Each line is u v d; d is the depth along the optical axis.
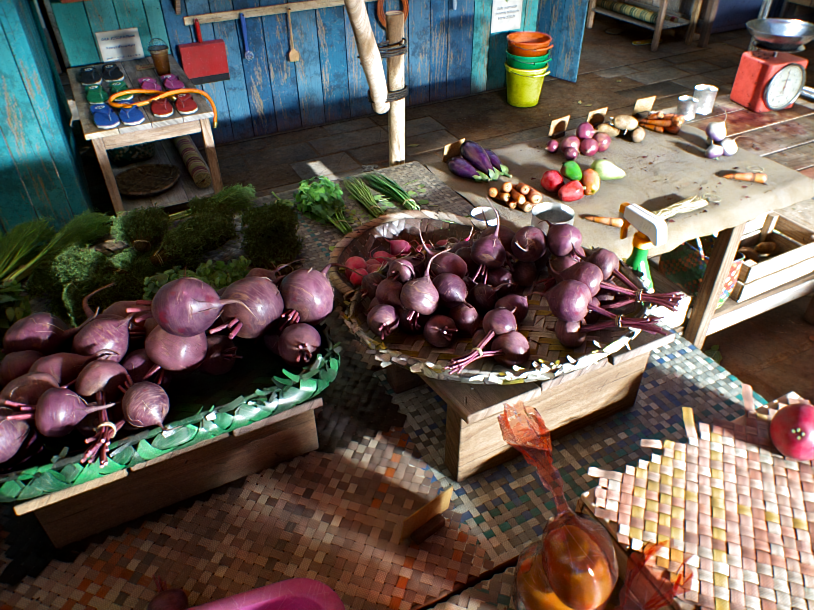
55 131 2.492
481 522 0.890
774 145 2.098
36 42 2.874
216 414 0.813
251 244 1.527
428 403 1.070
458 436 0.882
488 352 0.861
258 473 0.960
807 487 0.839
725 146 2.007
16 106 2.387
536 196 1.732
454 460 0.923
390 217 1.499
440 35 4.209
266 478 0.953
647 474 0.861
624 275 1.060
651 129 2.196
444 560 0.845
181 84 2.979
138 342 1.017
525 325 1.002
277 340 1.006
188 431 0.798
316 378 0.951
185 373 0.936
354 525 0.888
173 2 3.407
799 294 2.399
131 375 0.940
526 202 1.753
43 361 0.865
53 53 4.986
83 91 2.969
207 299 0.844
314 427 0.964
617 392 1.008
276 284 1.020
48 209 2.639
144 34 3.428
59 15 3.213
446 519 0.894
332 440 1.006
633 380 1.010
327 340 0.960
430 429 1.026
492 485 0.938
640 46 5.402
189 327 0.841
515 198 1.748
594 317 0.947
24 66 2.330
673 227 1.697
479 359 0.923
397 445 1.000
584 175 1.823
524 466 0.965
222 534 0.880
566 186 1.788
